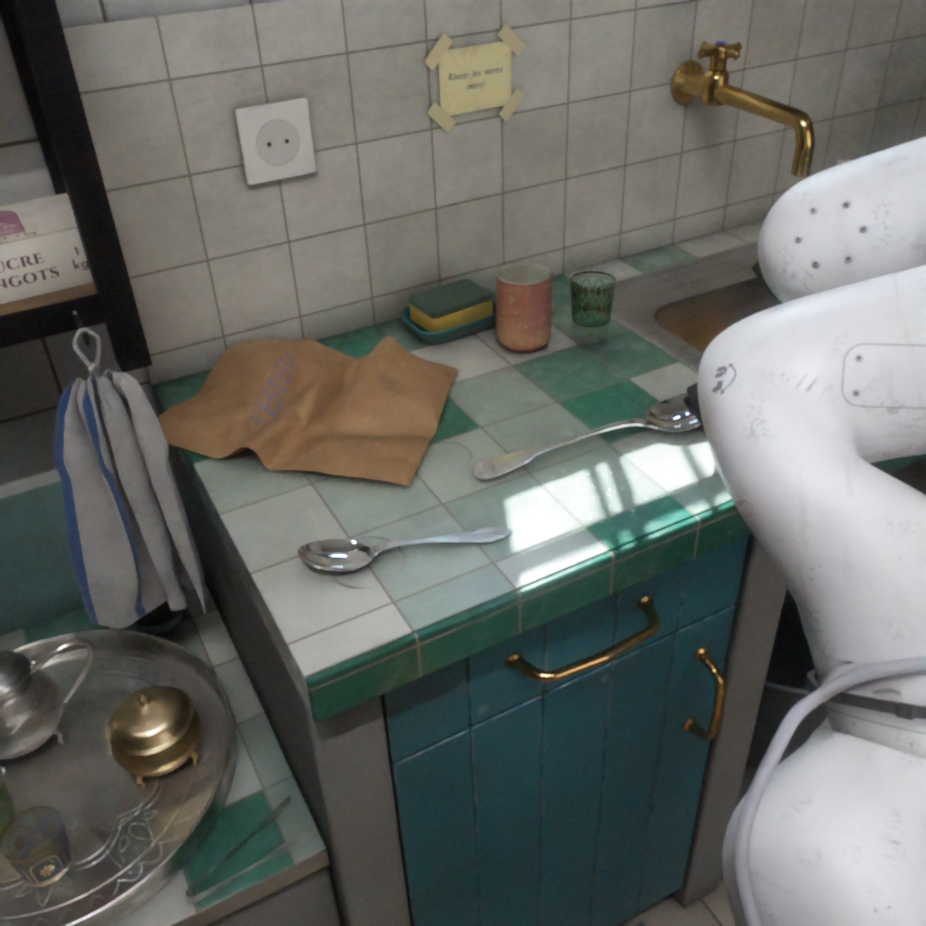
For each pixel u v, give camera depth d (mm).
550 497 908
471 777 972
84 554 947
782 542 392
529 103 1169
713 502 892
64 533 1174
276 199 1074
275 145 1032
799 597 402
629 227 1351
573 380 1090
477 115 1143
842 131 1462
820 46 1352
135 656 1157
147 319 1072
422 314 1168
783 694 1423
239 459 982
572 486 921
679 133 1308
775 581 1056
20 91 906
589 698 1004
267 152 1031
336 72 1033
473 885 1089
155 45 932
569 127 1216
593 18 1152
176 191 1015
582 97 1202
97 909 858
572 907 1251
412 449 967
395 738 875
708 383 425
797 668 1680
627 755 1110
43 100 750
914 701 377
